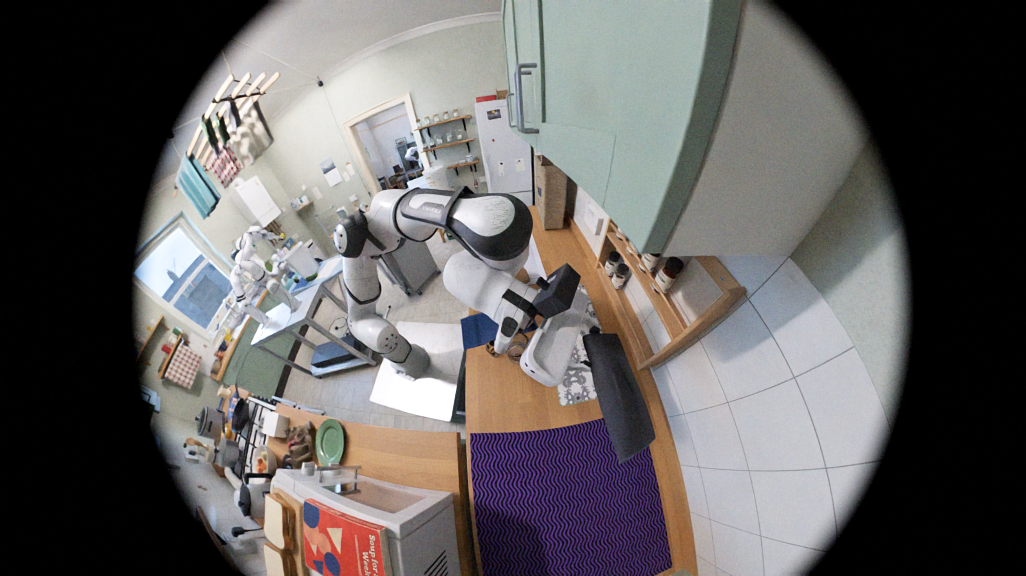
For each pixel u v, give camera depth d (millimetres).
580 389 545
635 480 356
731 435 195
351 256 334
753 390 171
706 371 287
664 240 95
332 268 1160
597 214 708
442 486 380
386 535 140
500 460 431
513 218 223
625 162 93
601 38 58
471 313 749
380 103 1227
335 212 2145
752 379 176
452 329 898
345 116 1177
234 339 700
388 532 147
